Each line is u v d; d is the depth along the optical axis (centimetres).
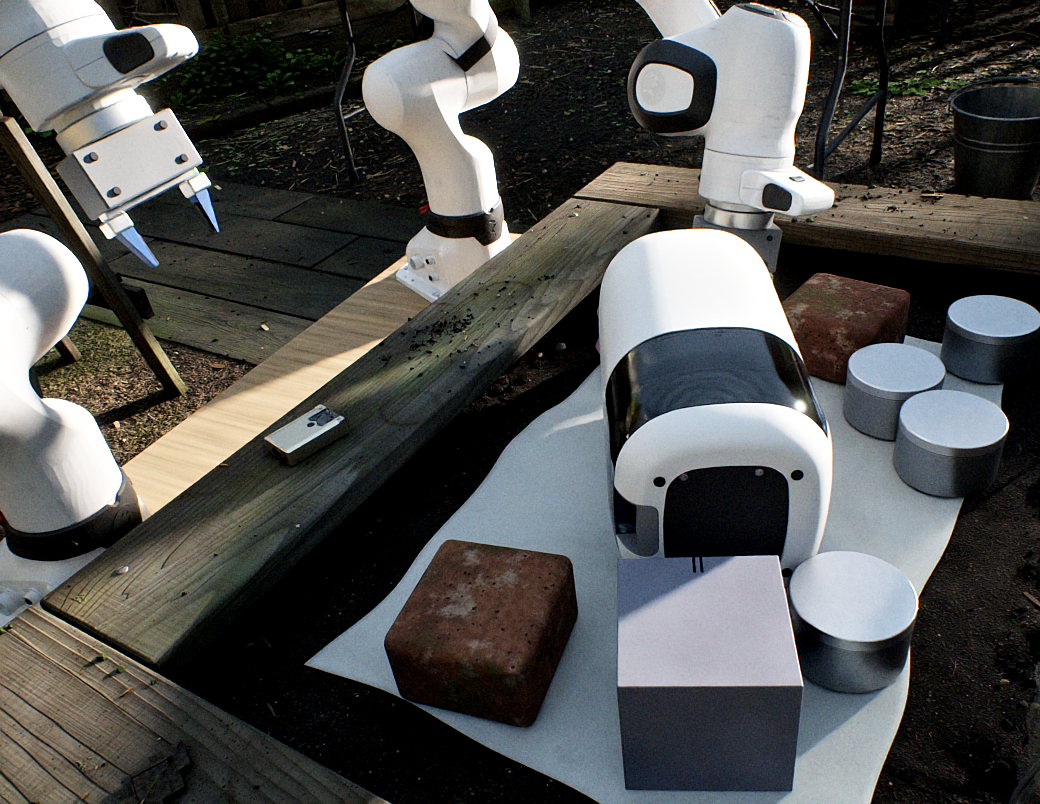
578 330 102.0
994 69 339.6
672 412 57.3
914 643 62.1
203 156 359.6
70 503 85.1
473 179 135.4
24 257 80.3
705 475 57.8
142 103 66.0
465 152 132.5
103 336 239.7
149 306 195.9
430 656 57.8
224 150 363.9
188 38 65.1
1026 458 76.1
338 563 74.8
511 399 92.1
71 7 61.4
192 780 51.2
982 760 54.4
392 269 158.5
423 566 73.2
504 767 57.7
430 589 62.0
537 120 351.5
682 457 56.6
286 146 358.0
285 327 232.1
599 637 65.3
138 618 62.5
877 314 84.9
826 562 61.3
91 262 184.2
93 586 65.7
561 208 113.8
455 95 127.6
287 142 362.9
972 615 63.5
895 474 76.0
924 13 418.1
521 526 75.9
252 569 65.3
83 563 88.5
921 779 53.9
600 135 328.1
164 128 67.0
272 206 305.8
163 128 67.0
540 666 58.9
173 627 61.4
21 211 331.0
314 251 270.1
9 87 62.5
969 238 94.6
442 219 139.0
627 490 59.3
